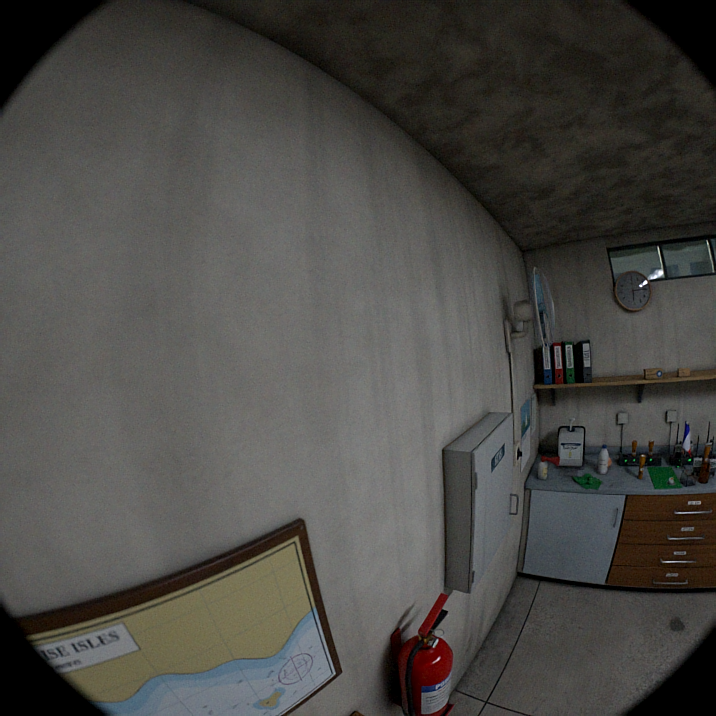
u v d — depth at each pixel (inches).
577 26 11.76
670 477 45.30
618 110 20.87
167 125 10.92
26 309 6.77
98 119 7.96
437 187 36.12
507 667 38.79
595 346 72.28
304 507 16.76
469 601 38.31
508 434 38.77
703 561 31.32
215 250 13.68
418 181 31.87
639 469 51.29
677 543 37.72
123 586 8.15
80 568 6.93
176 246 12.06
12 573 4.37
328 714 14.61
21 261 6.43
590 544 53.82
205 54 11.73
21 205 6.02
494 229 58.11
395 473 24.05
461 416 35.11
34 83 4.54
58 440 7.55
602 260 68.10
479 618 43.55
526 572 65.19
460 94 24.13
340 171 21.41
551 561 60.56
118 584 8.01
